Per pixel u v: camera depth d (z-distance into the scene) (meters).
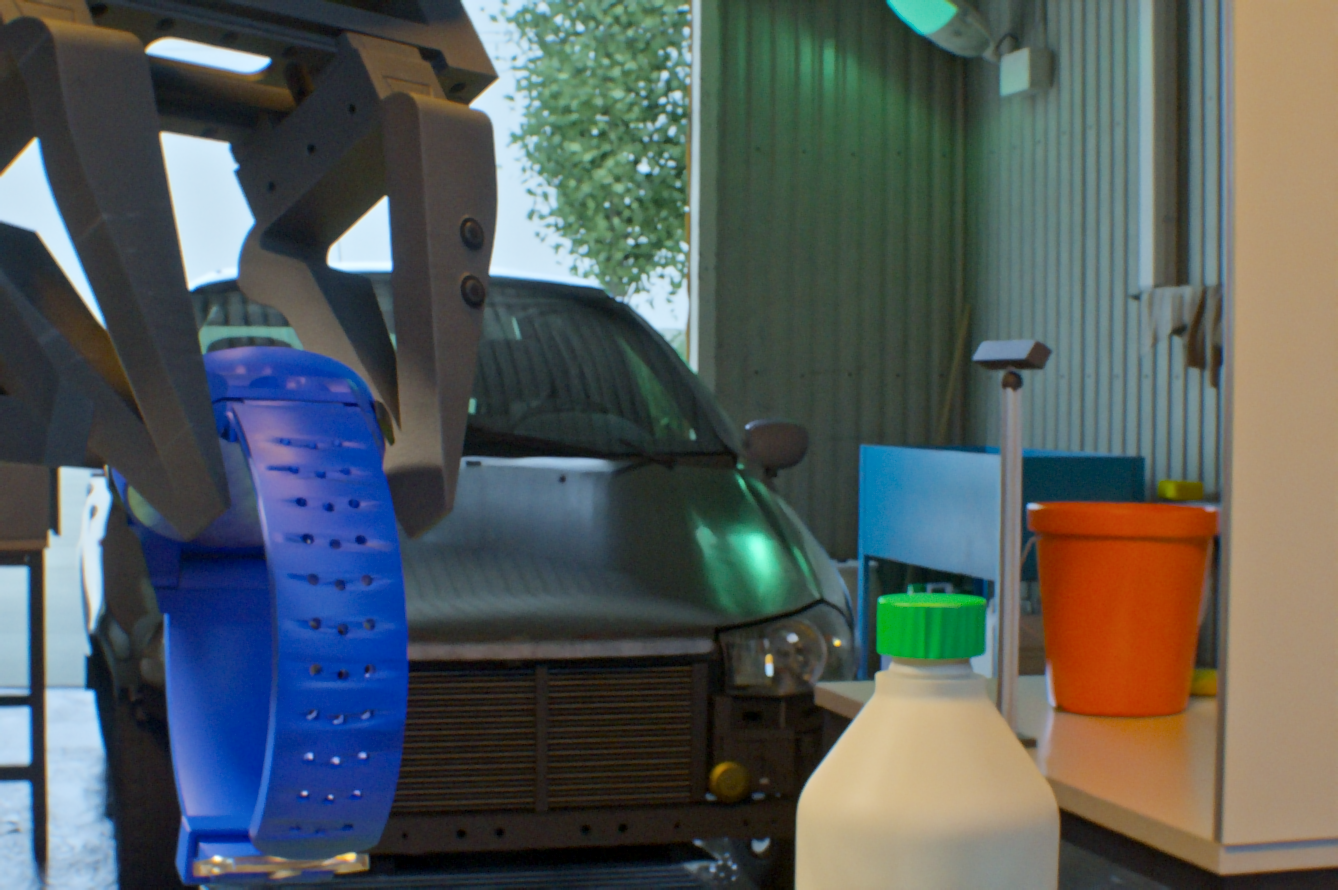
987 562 7.607
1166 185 7.681
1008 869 0.725
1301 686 2.198
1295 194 2.182
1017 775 0.738
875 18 9.394
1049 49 8.690
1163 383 7.803
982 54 9.025
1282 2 2.174
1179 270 7.686
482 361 6.748
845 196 9.383
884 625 0.754
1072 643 3.073
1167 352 7.775
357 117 0.416
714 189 9.228
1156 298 7.634
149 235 0.347
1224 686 2.188
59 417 0.342
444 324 0.399
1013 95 8.893
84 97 0.342
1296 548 2.192
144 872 4.733
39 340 0.354
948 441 9.527
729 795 4.555
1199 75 7.532
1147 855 2.366
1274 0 2.172
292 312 0.421
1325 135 2.189
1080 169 8.433
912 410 9.483
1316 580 2.199
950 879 0.719
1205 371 7.511
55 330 0.354
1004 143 9.115
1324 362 2.194
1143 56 7.717
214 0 0.394
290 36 0.411
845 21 9.365
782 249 9.320
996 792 0.728
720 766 4.557
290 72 0.433
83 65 0.343
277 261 0.425
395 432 0.399
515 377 6.760
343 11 0.423
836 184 9.377
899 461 8.401
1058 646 3.096
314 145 0.422
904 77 9.434
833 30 9.350
